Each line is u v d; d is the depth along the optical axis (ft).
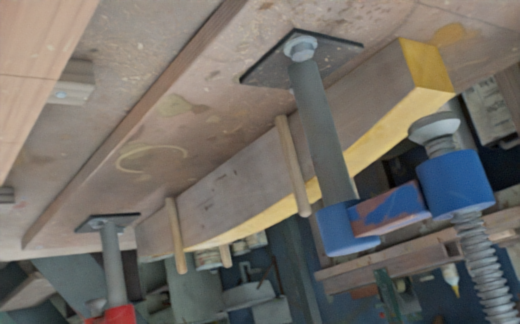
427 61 1.293
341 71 1.366
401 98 1.245
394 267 7.262
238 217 1.789
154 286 15.905
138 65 1.224
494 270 0.852
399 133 1.402
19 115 1.159
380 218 1.002
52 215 2.030
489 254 0.861
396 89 1.258
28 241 2.331
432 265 6.764
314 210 8.554
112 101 1.363
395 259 7.251
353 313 11.234
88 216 2.130
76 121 1.425
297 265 8.897
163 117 1.387
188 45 1.174
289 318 12.873
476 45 1.405
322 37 1.150
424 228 6.870
